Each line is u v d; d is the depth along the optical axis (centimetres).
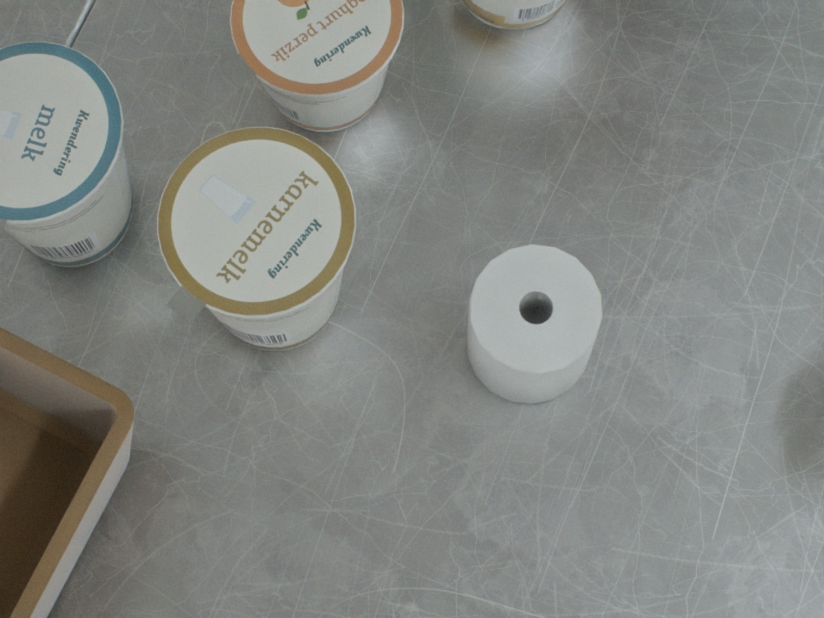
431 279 77.0
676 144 78.6
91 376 68.7
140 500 74.4
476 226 77.6
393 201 78.0
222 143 68.2
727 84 79.4
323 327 75.6
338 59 72.4
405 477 74.6
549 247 71.3
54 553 66.8
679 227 77.5
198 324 76.5
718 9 80.4
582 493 74.4
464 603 73.1
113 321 76.6
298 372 75.9
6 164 68.1
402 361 76.0
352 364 76.0
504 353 70.1
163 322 76.5
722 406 75.3
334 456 74.9
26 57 69.3
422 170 78.3
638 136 78.7
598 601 73.1
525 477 74.6
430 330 76.4
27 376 71.1
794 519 74.0
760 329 76.2
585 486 74.4
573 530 73.9
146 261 77.3
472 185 78.1
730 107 79.1
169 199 67.6
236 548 73.8
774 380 75.6
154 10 80.6
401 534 74.0
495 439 75.0
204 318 76.6
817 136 78.7
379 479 74.6
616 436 75.0
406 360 76.0
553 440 75.0
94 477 67.6
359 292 76.8
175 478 74.7
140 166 78.5
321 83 72.1
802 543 73.7
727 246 77.3
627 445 74.9
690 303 76.6
